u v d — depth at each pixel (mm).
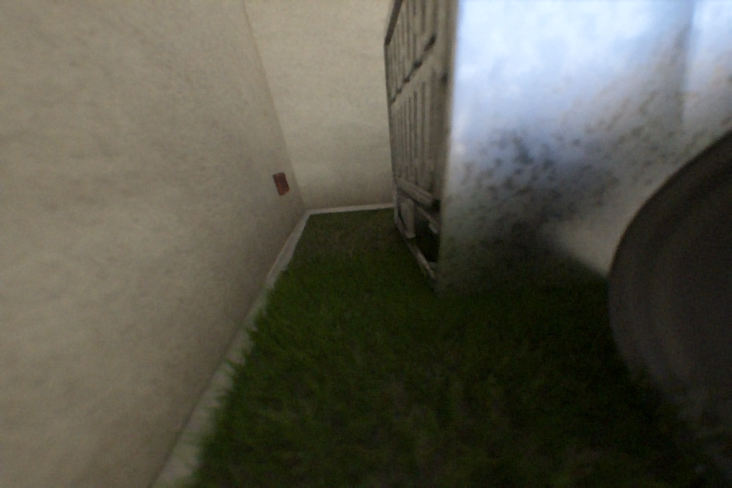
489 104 350
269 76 1312
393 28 724
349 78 1381
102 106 328
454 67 321
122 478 266
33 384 212
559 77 340
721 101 385
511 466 272
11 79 238
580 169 425
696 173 290
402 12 557
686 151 429
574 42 319
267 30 1211
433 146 488
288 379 427
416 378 380
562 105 362
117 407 275
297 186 1637
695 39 333
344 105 1450
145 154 386
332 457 287
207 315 460
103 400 263
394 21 685
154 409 319
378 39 1307
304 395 378
